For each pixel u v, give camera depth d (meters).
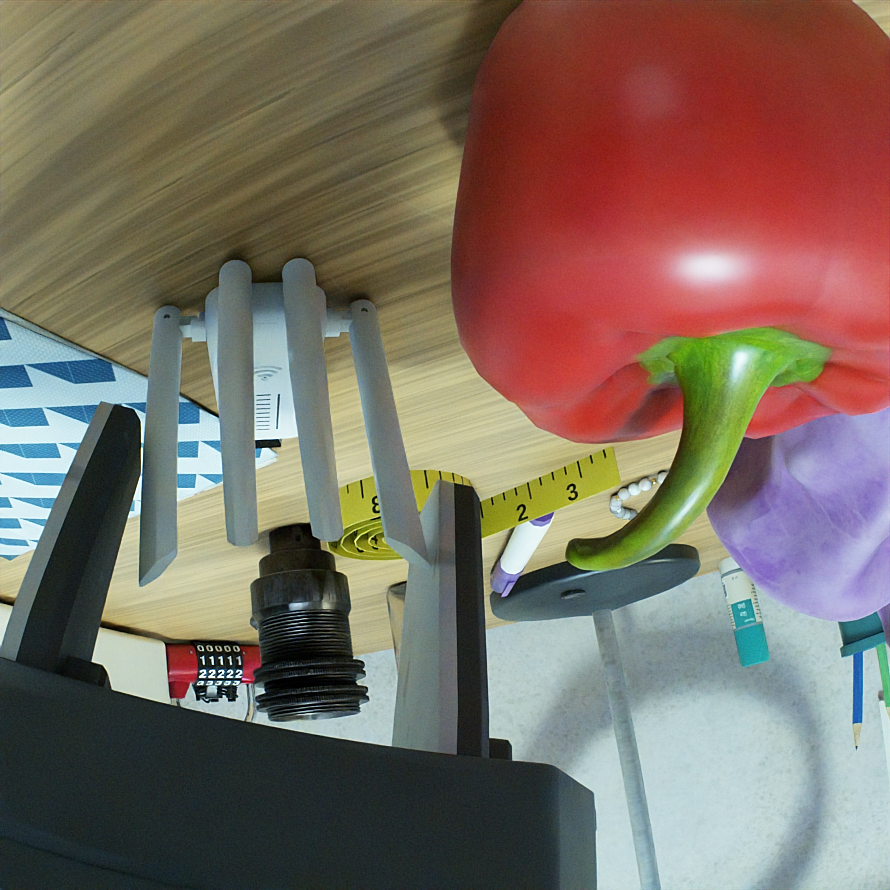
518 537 0.356
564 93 0.077
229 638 0.534
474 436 0.266
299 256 0.162
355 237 0.159
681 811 0.555
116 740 0.083
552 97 0.078
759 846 0.519
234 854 0.079
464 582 0.133
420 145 0.137
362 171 0.141
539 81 0.081
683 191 0.069
